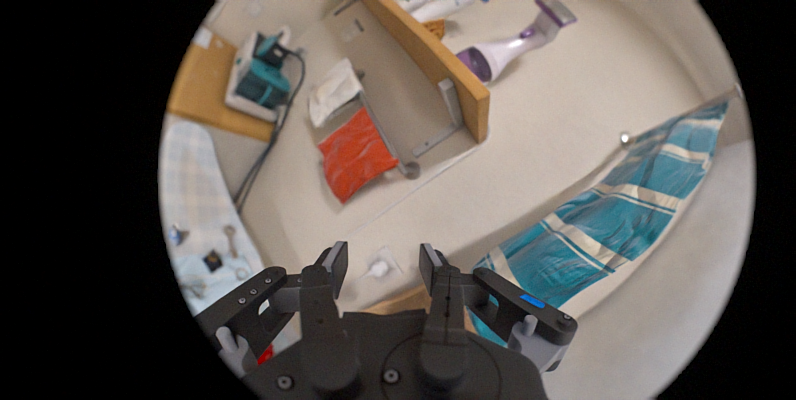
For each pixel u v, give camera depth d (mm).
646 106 353
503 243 235
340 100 387
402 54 472
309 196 461
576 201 215
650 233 106
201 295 101
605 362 171
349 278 413
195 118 199
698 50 249
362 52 501
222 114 294
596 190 209
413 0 357
